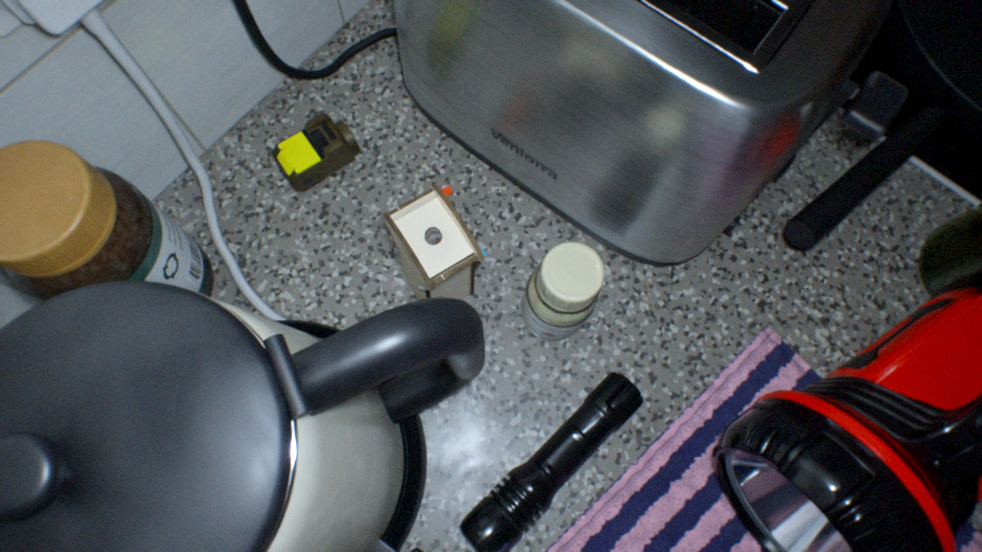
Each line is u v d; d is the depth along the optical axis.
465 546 0.392
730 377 0.426
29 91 0.323
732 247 0.459
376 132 0.478
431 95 0.436
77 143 0.369
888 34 0.513
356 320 0.434
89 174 0.300
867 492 0.288
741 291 0.449
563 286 0.342
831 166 0.483
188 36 0.385
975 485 0.310
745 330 0.441
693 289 0.449
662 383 0.427
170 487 0.189
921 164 0.493
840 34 0.289
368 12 0.512
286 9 0.441
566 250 0.348
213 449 0.194
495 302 0.441
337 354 0.220
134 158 0.414
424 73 0.419
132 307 0.208
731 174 0.314
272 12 0.431
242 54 0.434
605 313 0.441
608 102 0.315
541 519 0.399
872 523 0.285
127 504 0.187
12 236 0.288
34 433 0.178
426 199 0.354
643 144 0.325
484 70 0.364
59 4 0.272
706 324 0.441
